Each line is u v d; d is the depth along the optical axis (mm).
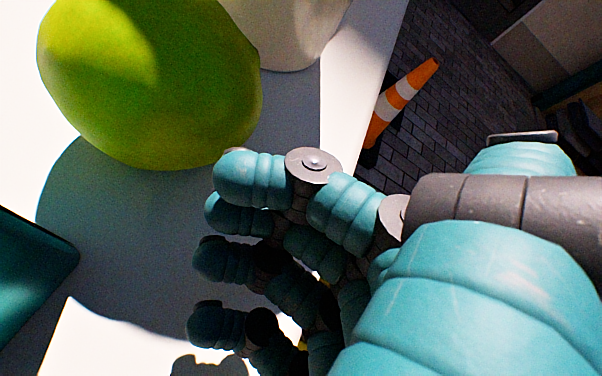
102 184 107
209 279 77
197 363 102
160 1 71
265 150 150
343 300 65
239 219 70
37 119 104
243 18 137
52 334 87
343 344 70
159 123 77
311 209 57
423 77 909
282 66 169
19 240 58
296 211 61
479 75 2452
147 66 70
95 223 101
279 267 80
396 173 1361
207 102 79
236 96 85
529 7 2601
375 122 1094
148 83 71
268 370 77
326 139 176
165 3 71
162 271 106
